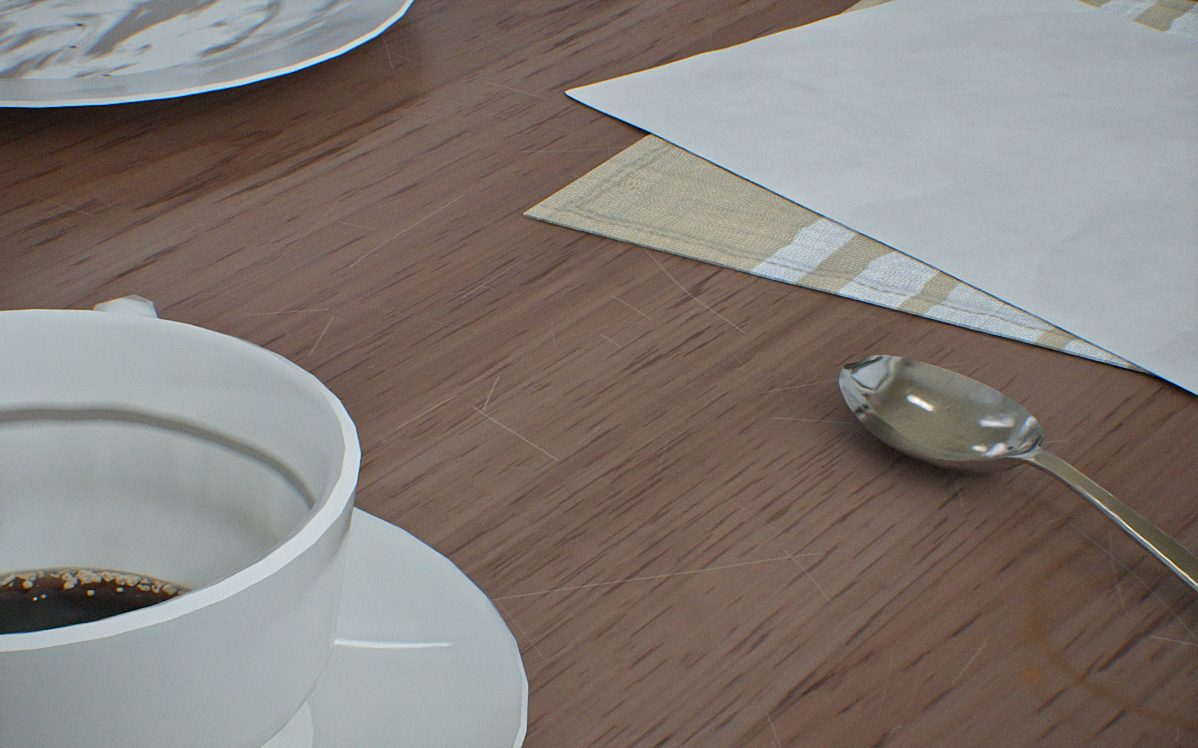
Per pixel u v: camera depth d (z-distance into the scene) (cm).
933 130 59.6
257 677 33.7
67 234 54.2
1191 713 40.4
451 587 40.5
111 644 31.4
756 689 40.7
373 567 41.3
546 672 40.9
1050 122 60.2
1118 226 55.2
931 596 43.1
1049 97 61.5
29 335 38.3
